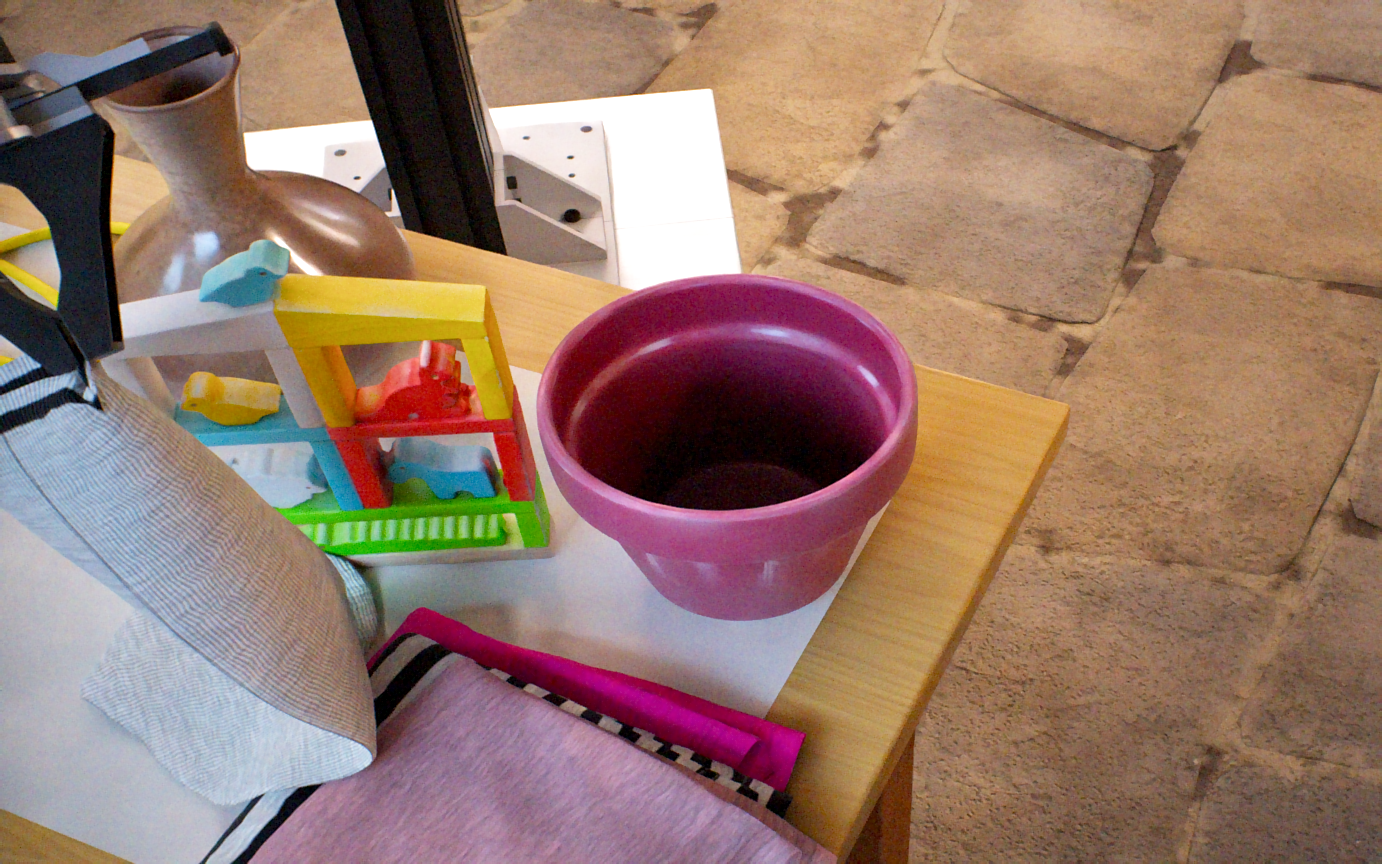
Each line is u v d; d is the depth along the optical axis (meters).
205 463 0.609
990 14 2.192
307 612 0.669
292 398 0.685
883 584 0.792
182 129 0.726
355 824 0.679
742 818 0.685
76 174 0.550
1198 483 1.714
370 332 0.654
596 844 0.677
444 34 1.061
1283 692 1.562
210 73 0.757
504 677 0.733
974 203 1.968
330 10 2.204
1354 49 2.154
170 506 0.600
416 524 0.788
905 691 0.756
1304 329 1.848
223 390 0.695
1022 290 1.881
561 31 2.171
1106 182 1.991
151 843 0.706
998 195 1.976
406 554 0.790
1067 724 1.543
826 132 2.048
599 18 2.188
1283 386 1.796
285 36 2.169
